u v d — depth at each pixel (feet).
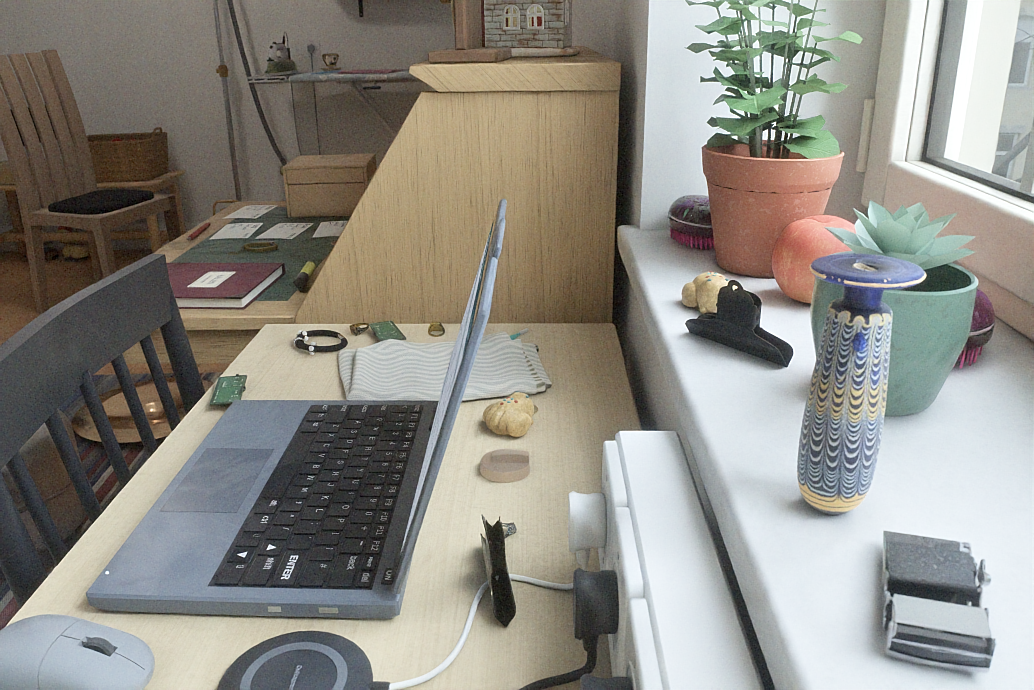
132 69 13.344
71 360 2.472
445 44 13.071
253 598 1.774
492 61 3.348
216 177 13.994
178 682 1.610
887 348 1.235
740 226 2.553
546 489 2.281
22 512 5.476
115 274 2.788
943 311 1.554
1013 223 2.026
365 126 13.599
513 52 3.852
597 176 3.424
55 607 1.821
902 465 1.508
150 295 2.938
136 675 1.548
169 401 3.052
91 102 13.564
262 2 12.901
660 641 1.235
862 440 1.264
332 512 2.081
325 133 13.661
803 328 2.187
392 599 1.768
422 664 1.658
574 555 1.996
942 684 1.001
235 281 4.014
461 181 3.449
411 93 13.376
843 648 1.068
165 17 13.021
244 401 2.712
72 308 2.481
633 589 1.371
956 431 1.627
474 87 3.278
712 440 1.614
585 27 6.671
